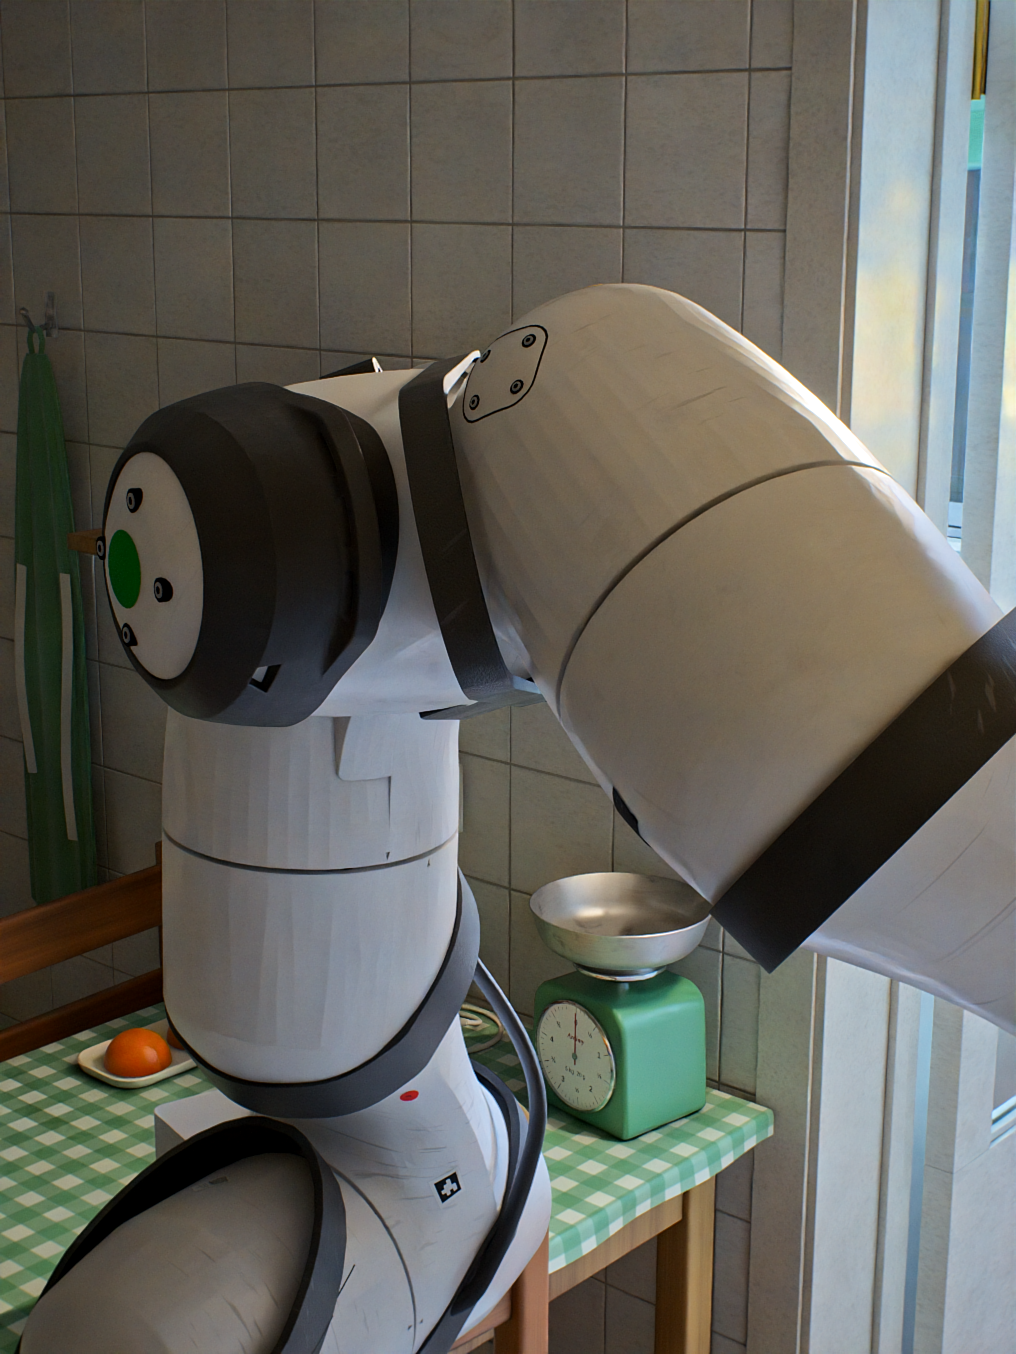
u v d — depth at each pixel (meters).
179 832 0.723
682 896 2.142
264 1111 0.752
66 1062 2.230
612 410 0.518
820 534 0.486
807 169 1.908
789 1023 2.102
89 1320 0.706
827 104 1.881
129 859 2.819
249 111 2.397
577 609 0.507
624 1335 2.349
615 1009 2.033
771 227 1.952
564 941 2.023
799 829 0.475
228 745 0.700
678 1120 2.098
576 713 0.516
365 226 2.306
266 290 2.432
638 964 2.013
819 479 0.499
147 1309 0.704
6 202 2.738
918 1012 2.234
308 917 0.708
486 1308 0.829
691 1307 2.144
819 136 1.893
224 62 2.410
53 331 2.696
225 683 0.589
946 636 0.478
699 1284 2.149
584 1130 2.076
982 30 1.991
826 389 1.937
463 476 0.554
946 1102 2.249
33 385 2.689
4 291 2.776
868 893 0.490
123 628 0.608
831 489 0.497
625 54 2.030
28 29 2.642
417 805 0.716
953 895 0.495
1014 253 2.026
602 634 0.500
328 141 2.321
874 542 0.487
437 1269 0.787
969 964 0.514
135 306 2.598
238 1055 0.728
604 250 2.089
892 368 1.974
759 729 0.473
